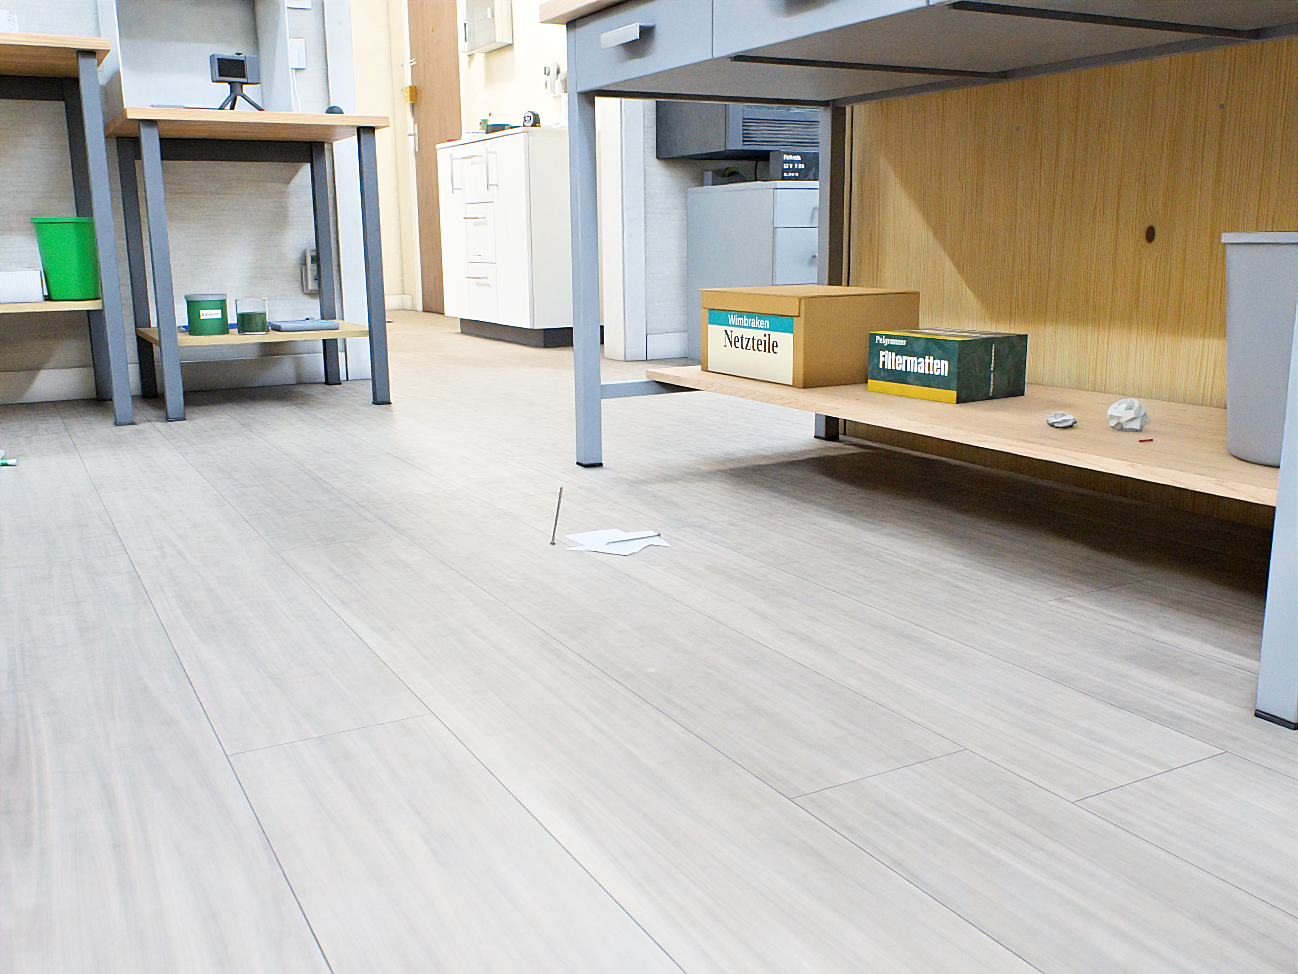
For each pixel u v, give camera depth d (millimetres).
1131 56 1824
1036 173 2107
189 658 1301
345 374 3789
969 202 2256
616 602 1479
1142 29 1543
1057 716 1117
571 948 764
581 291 2262
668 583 1557
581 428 2326
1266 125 1726
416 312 7140
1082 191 2025
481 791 981
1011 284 2187
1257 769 1003
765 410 3052
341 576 1608
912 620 1397
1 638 1374
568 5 2086
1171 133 1863
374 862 872
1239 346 1366
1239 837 892
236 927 792
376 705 1164
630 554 1700
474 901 819
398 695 1189
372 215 3139
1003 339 1910
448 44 6346
